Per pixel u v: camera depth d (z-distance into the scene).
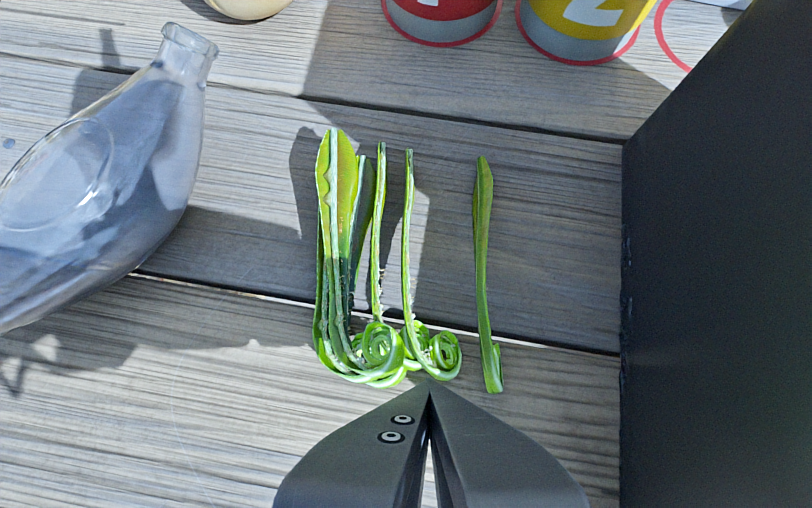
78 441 0.191
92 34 0.263
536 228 0.219
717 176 0.145
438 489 0.103
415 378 0.198
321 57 0.255
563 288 0.209
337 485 0.065
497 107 0.242
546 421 0.191
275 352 0.202
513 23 0.260
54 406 0.196
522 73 0.249
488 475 0.069
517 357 0.200
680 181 0.168
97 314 0.209
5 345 0.205
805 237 0.107
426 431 0.118
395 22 0.260
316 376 0.198
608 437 0.189
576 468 0.185
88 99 0.248
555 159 0.231
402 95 0.246
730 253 0.133
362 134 0.238
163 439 0.191
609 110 0.240
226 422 0.193
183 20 0.265
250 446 0.190
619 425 0.190
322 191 0.197
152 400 0.196
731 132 0.141
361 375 0.184
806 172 0.109
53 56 0.259
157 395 0.197
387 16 0.263
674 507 0.143
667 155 0.181
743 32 0.143
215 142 0.238
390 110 0.249
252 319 0.207
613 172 0.228
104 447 0.190
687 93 0.172
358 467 0.071
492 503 0.062
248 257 0.217
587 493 0.182
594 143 0.234
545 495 0.063
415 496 0.101
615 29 0.227
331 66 0.253
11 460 0.189
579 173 0.229
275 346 0.203
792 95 0.117
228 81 0.251
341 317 0.183
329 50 0.256
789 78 0.119
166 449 0.190
